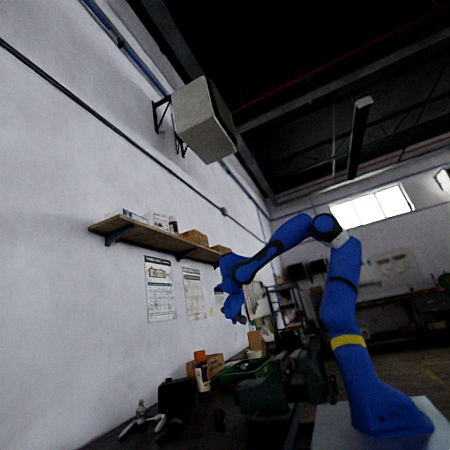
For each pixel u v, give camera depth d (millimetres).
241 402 834
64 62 1492
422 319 5316
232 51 3204
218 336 2156
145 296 1479
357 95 4338
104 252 1302
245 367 1418
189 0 2618
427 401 838
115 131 1741
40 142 1164
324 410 927
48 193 1117
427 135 6055
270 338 3469
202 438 752
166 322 1579
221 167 4205
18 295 883
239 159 5468
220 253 2247
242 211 4585
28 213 1008
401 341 5356
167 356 1486
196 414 961
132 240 1498
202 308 2053
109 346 1150
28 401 812
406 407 713
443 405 2445
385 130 5489
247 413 819
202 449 687
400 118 5221
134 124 2013
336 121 4910
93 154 1464
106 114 1709
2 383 768
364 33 3317
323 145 5538
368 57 3705
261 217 6361
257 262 1002
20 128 1095
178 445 739
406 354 4381
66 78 1463
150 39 2804
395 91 4438
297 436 2056
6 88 1096
